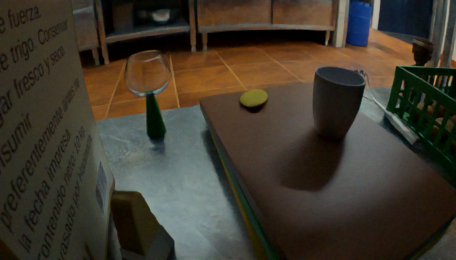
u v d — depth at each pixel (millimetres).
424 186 288
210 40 2169
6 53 116
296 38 2279
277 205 288
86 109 297
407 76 481
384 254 213
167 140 509
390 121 529
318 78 360
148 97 483
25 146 138
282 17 1840
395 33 3393
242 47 1941
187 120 573
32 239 123
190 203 370
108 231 319
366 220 256
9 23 115
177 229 329
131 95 1230
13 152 122
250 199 308
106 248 280
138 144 498
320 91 362
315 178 323
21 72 137
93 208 263
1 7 102
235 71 1469
